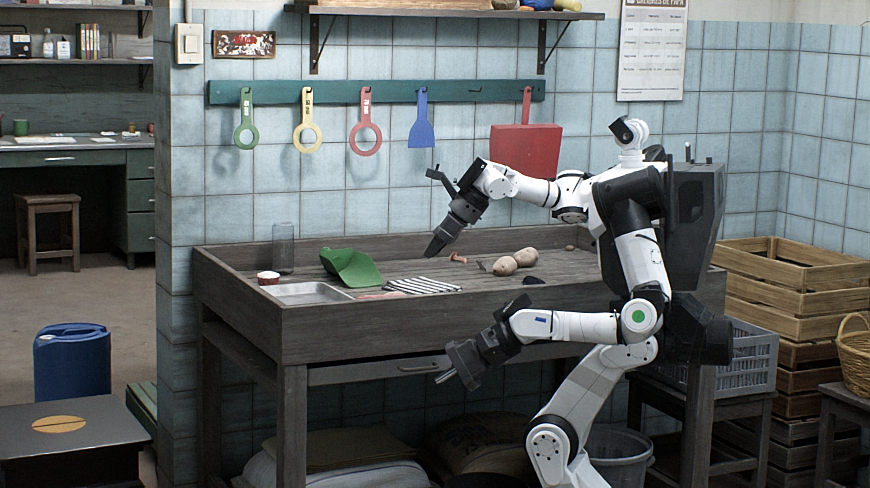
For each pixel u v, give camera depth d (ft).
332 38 12.749
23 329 20.303
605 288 11.539
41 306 21.781
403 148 13.314
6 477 12.031
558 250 14.169
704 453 12.433
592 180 11.170
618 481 12.148
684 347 10.000
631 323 9.123
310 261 12.983
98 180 25.877
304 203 12.932
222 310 11.664
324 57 12.748
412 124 13.311
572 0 13.306
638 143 10.048
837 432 14.443
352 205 13.172
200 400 12.637
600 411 15.068
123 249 24.892
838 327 14.181
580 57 14.073
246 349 11.545
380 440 12.952
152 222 24.679
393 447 12.764
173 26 12.024
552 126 13.736
